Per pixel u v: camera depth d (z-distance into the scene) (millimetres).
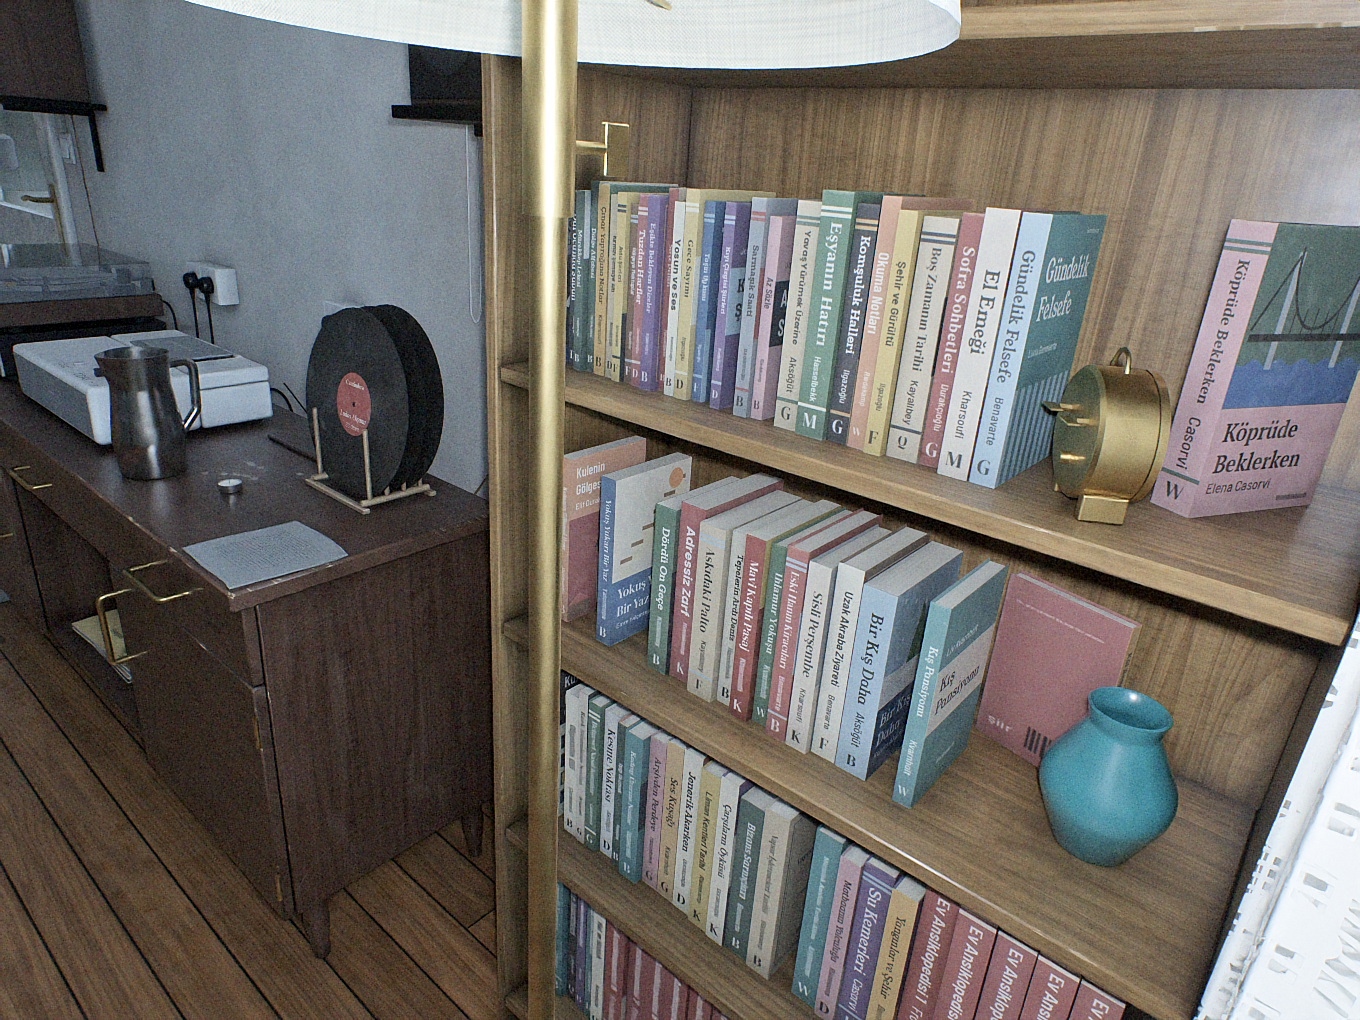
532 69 365
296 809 1260
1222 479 623
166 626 1335
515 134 865
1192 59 564
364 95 1501
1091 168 780
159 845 1612
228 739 1271
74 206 2587
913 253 658
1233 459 620
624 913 1049
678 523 900
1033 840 759
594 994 1221
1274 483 647
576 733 1101
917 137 875
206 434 1624
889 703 809
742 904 976
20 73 2102
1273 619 511
